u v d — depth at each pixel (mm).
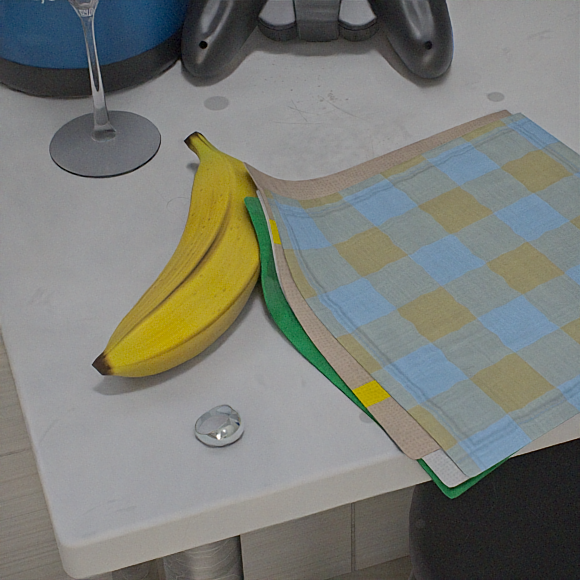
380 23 812
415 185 735
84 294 687
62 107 802
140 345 622
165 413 629
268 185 704
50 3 764
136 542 589
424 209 721
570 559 938
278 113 793
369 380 636
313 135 777
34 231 723
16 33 782
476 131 768
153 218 728
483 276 683
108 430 622
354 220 716
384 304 670
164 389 640
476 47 836
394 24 798
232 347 658
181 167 759
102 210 734
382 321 662
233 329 667
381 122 784
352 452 609
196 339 634
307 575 1457
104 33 781
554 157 750
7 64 801
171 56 821
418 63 793
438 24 793
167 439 618
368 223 714
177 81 818
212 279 643
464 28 851
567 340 649
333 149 767
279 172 753
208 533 600
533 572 930
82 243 715
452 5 871
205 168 712
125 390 640
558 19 856
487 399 624
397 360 643
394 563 1487
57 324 672
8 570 1302
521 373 635
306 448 612
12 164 765
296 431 619
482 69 819
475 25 853
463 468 600
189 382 642
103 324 672
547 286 676
